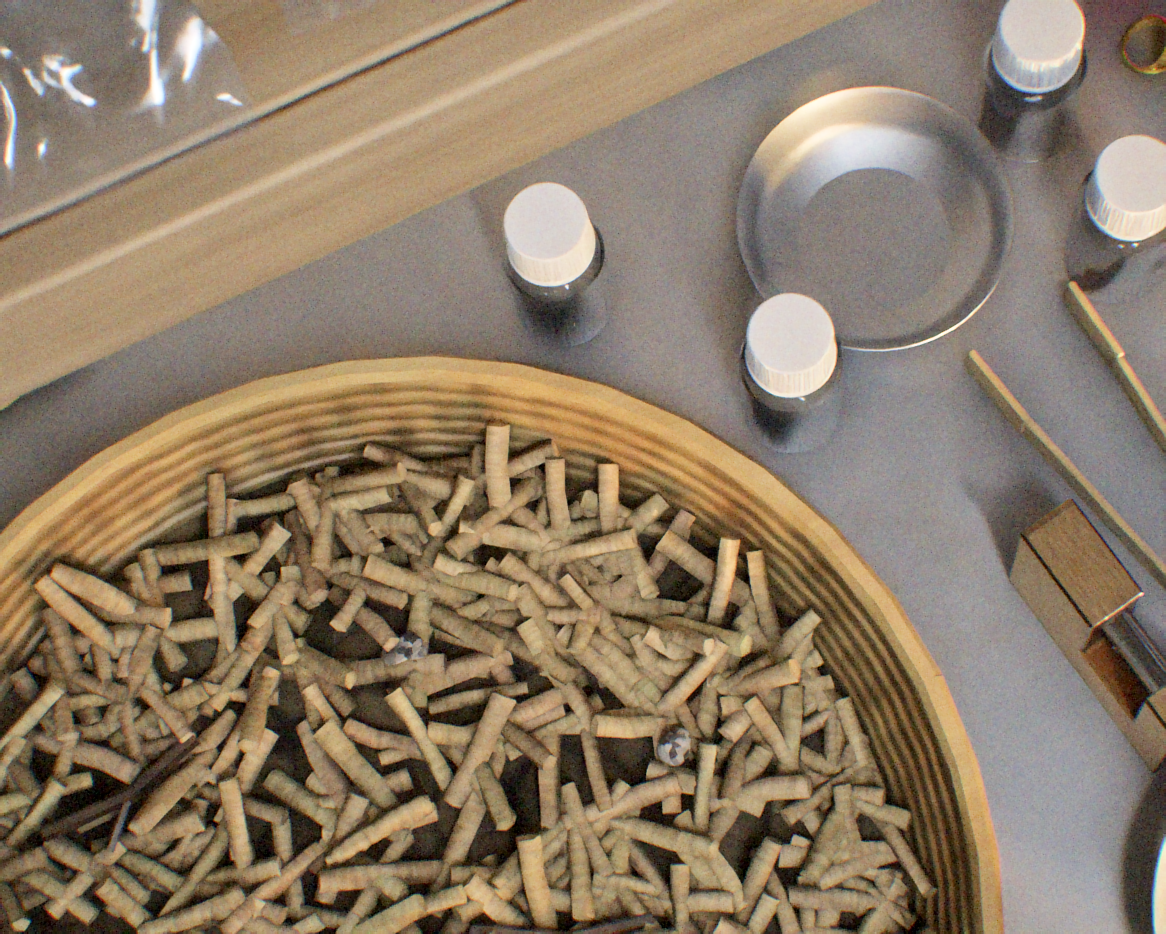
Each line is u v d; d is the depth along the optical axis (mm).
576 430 1045
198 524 1066
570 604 1039
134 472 1047
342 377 1041
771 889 1006
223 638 1049
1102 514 1037
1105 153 994
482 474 1053
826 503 1055
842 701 1022
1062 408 1058
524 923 1009
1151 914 1009
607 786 1022
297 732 1043
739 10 497
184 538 1065
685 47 501
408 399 1049
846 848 1010
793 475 1059
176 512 1062
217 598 1049
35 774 1045
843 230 1079
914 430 1060
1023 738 1028
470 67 481
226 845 1029
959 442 1058
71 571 1041
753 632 1034
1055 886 1014
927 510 1052
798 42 1103
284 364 1084
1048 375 1062
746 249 1058
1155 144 993
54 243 478
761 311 988
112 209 479
